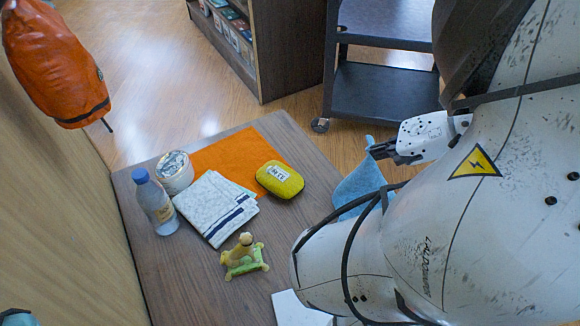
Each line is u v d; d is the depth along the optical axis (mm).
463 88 167
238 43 2474
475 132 173
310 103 2377
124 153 2091
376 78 2224
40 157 507
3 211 339
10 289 295
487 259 147
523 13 134
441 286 178
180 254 824
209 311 734
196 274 790
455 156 177
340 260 348
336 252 357
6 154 401
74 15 3353
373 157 754
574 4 125
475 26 148
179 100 2428
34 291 332
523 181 147
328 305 377
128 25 3193
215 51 2857
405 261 204
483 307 163
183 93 2481
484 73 153
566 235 137
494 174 153
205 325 716
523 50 140
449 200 162
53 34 414
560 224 138
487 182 153
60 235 454
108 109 530
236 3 2023
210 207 875
